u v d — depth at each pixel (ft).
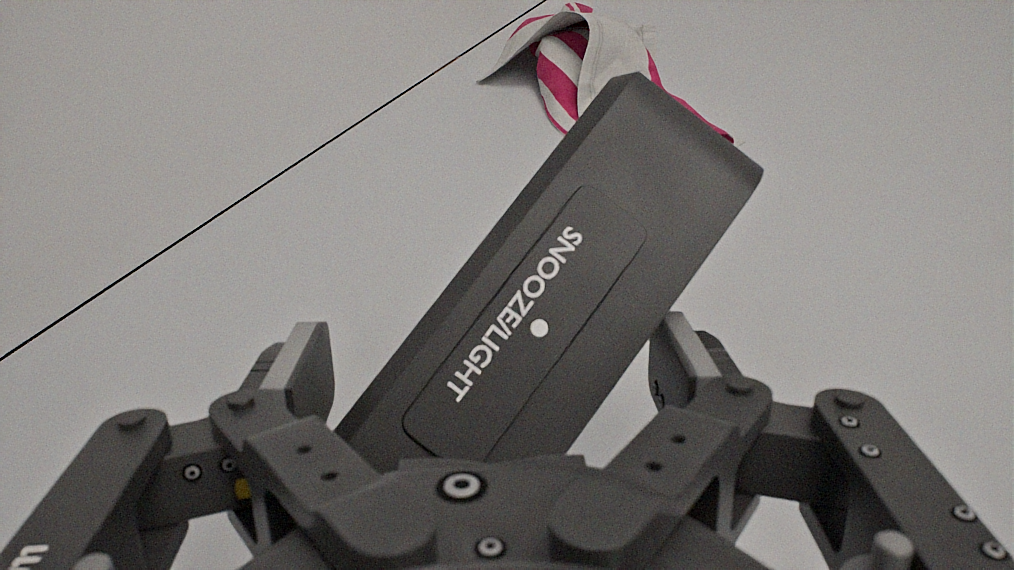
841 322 1.066
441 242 1.268
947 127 1.378
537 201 0.567
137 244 1.273
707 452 0.382
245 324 1.168
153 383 1.097
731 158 0.593
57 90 1.079
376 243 1.282
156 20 1.154
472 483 0.394
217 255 1.296
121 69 1.140
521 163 1.413
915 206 1.229
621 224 0.567
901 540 0.342
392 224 1.315
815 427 0.457
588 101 1.481
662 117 0.587
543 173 0.581
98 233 1.211
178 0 1.169
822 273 1.138
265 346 1.131
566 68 1.499
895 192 1.259
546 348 0.550
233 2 1.244
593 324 0.560
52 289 1.185
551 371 0.553
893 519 0.357
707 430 0.401
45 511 0.377
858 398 0.451
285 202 1.390
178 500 0.461
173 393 1.080
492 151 1.450
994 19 1.652
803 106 1.468
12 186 1.080
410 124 1.546
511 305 0.551
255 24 1.292
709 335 0.589
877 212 1.227
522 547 0.349
